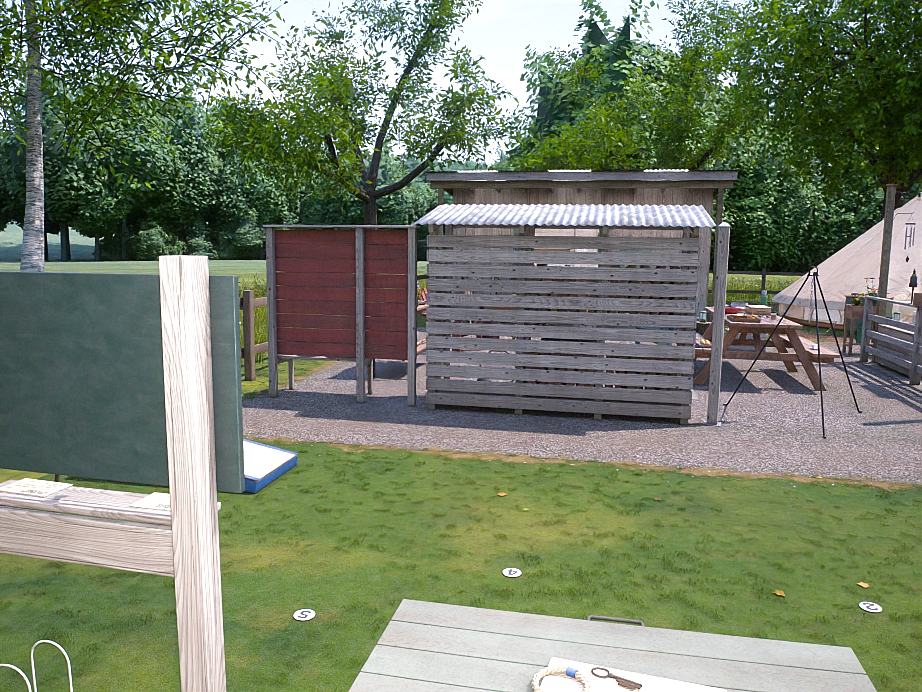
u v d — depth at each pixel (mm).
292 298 7060
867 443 5707
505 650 1686
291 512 4097
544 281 6342
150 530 1519
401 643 1710
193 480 1422
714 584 3266
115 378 1510
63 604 2983
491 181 13160
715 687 1543
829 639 2783
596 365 6345
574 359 6379
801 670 1605
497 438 5756
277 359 7178
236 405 1457
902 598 3125
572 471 4930
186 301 1371
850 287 14319
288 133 16254
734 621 2935
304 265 6987
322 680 2502
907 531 3891
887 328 9447
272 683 2468
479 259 6438
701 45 26367
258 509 4134
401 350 6895
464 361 6594
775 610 3025
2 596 3033
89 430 1542
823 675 1585
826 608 3040
